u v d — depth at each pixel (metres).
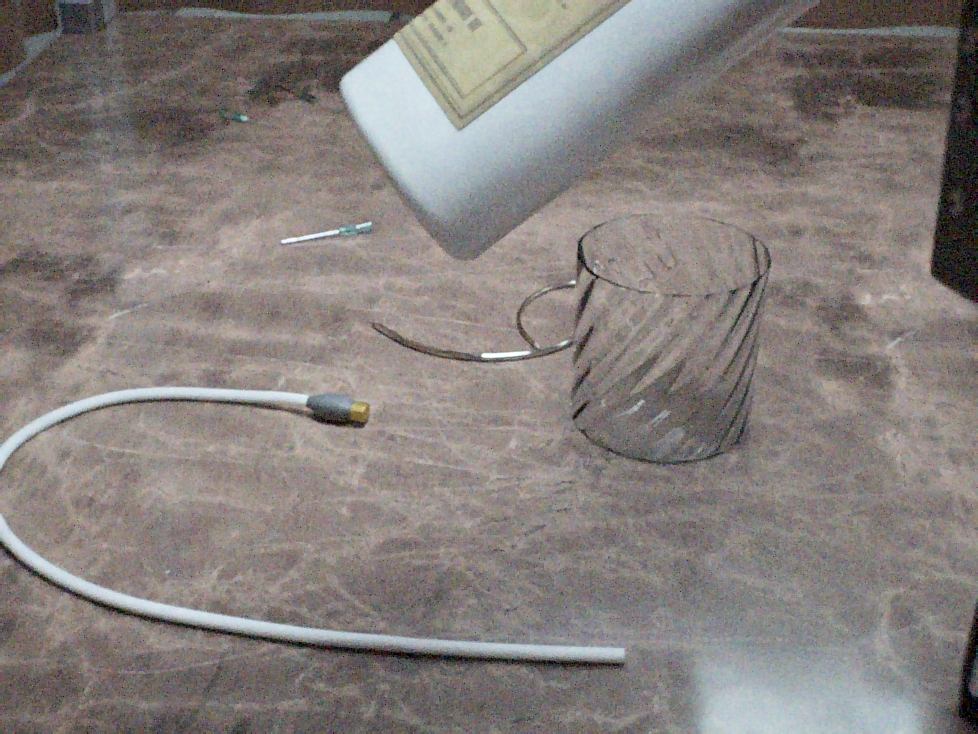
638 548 0.540
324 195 0.838
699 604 0.512
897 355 0.674
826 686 0.475
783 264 0.761
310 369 0.657
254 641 0.492
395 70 0.364
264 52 1.080
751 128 0.944
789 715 0.463
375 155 0.354
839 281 0.743
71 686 0.471
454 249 0.360
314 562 0.531
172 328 0.691
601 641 0.493
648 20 0.340
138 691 0.470
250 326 0.694
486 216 0.355
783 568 0.530
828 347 0.681
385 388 0.643
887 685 0.475
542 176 0.354
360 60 1.064
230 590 0.516
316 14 2.688
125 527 0.549
